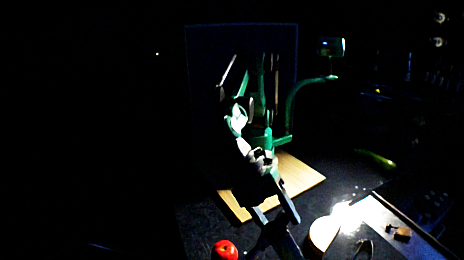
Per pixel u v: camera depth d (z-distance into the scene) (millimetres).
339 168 816
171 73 3709
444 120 1171
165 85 3735
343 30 3553
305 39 4121
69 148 3142
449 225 1499
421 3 2135
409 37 2453
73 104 5320
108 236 1706
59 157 2887
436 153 898
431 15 1852
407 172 780
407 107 942
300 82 790
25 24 4711
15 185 2200
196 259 499
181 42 2334
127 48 5212
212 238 560
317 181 735
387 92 2383
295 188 711
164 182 2436
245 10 4063
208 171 815
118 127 3835
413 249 460
